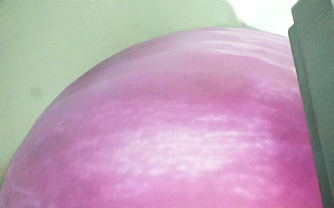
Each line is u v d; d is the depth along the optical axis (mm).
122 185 83
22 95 132
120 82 94
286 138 84
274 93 88
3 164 138
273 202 81
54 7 125
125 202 83
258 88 88
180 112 87
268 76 90
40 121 100
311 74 68
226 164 82
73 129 92
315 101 65
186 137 84
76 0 124
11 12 126
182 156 83
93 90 95
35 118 134
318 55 69
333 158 58
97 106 92
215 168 82
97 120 90
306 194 81
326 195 58
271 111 86
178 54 96
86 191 85
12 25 127
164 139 85
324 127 61
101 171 85
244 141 84
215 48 97
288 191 81
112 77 96
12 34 127
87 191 85
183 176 82
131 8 123
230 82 89
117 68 98
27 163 96
